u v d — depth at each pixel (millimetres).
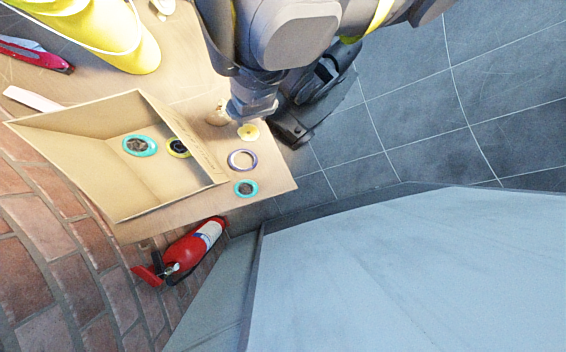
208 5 182
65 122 436
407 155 1357
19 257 478
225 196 567
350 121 1334
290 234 988
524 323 415
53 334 486
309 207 1386
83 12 387
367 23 278
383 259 614
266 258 827
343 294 531
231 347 576
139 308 642
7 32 535
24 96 515
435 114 1337
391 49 1304
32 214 519
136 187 522
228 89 541
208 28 201
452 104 1333
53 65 528
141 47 477
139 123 514
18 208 508
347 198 1323
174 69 538
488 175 1371
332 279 588
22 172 549
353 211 1049
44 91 543
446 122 1341
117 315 586
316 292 562
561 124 1349
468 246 604
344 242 757
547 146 1358
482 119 1342
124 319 598
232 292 778
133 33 454
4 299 449
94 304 550
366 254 654
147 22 531
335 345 436
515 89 1331
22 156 566
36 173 567
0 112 598
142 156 536
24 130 415
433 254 594
